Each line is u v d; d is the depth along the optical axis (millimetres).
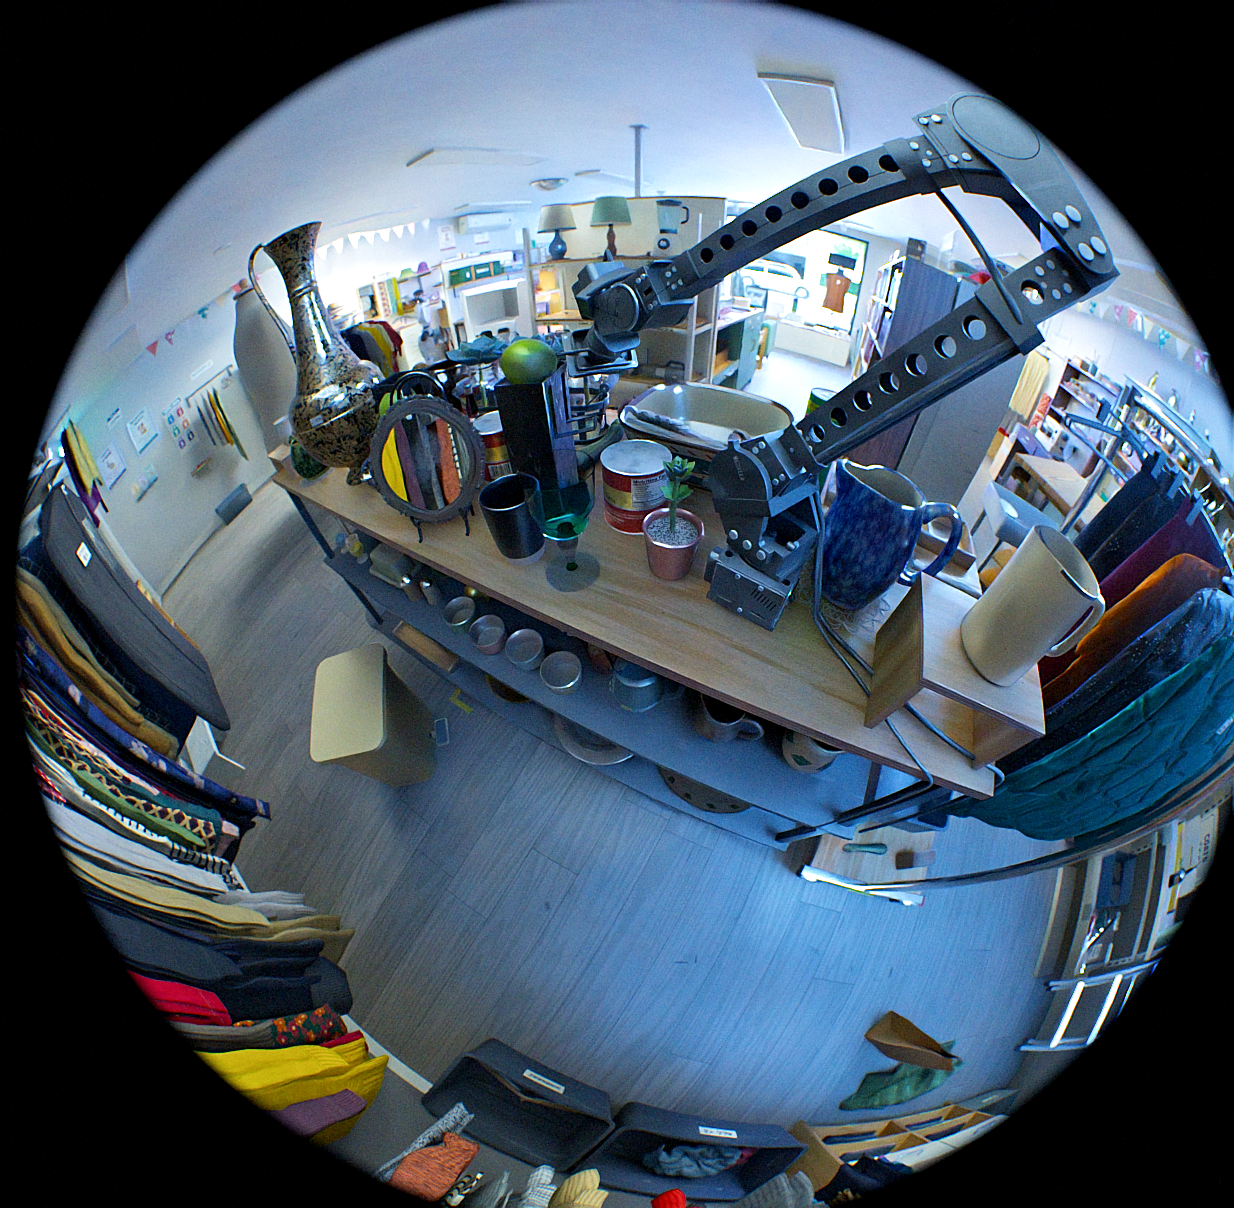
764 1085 509
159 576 1746
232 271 832
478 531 539
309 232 232
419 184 1313
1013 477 2499
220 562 2027
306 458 635
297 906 460
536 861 1073
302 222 911
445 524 552
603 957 877
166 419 1255
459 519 558
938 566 357
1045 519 680
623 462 467
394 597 952
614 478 464
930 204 1060
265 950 259
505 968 825
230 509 2346
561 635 882
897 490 372
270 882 808
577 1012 743
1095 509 853
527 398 397
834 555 393
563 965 852
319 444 507
